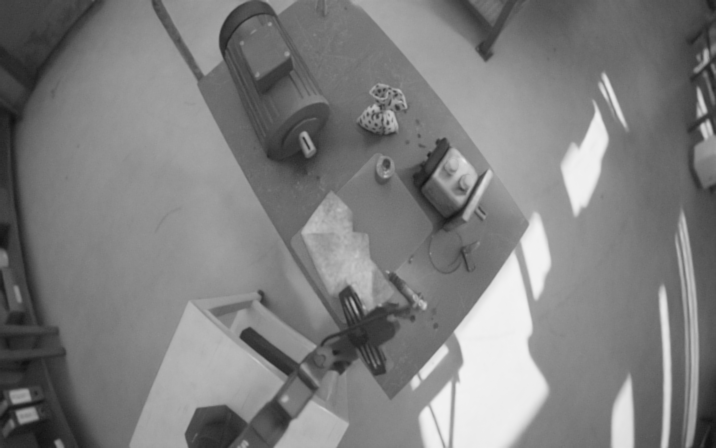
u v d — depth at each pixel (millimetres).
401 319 605
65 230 1407
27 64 1634
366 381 1217
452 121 726
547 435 1048
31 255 1349
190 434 557
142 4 1868
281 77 562
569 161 1475
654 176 1419
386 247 646
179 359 621
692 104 1607
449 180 571
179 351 627
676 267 1202
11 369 913
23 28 1436
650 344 1084
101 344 1229
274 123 550
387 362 472
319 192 684
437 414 1154
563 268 1309
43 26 1607
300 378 391
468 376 1197
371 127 689
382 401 1187
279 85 558
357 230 657
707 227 1235
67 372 1153
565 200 1412
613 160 1467
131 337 1254
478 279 621
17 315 1003
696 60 1803
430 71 1636
